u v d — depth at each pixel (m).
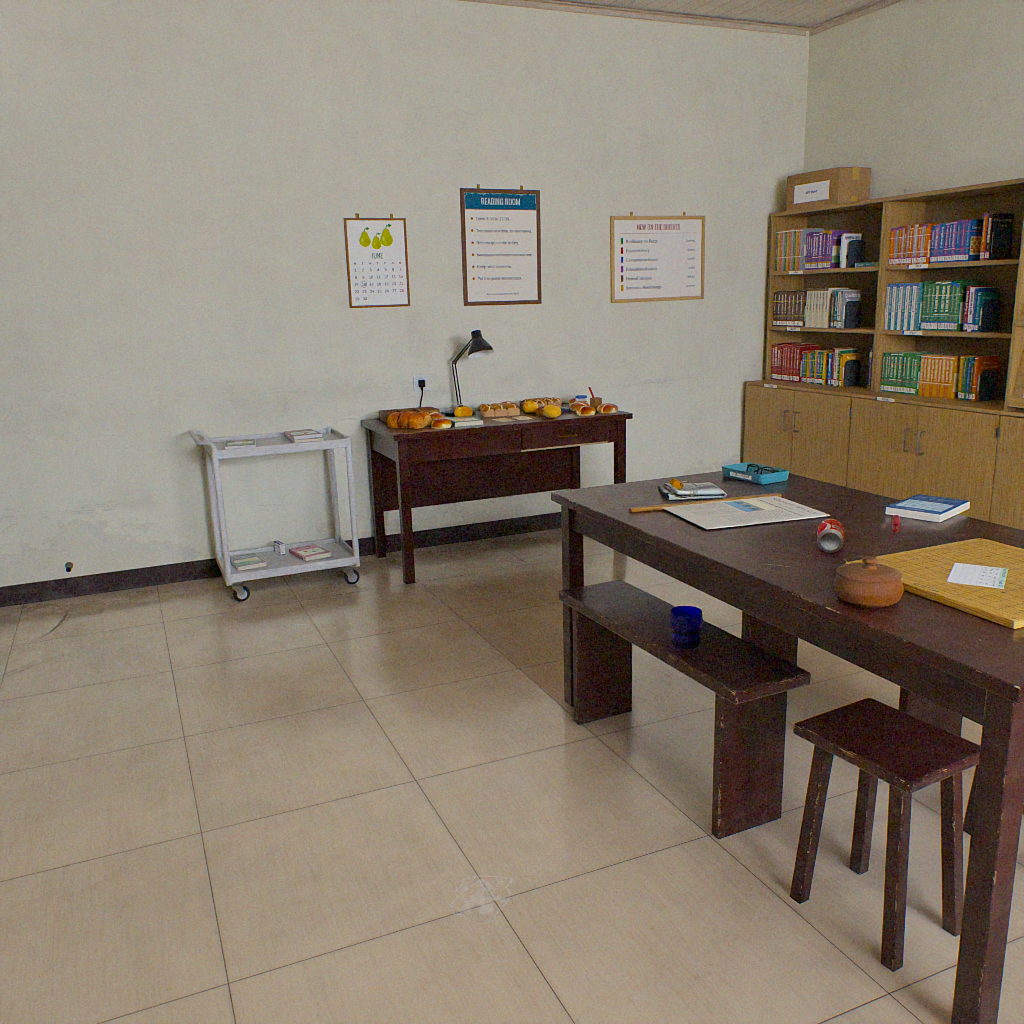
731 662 2.304
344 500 4.845
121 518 4.415
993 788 1.532
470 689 3.229
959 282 4.388
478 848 2.299
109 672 3.477
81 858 2.308
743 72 5.264
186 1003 1.818
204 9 4.100
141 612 4.146
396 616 3.993
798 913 2.025
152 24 4.031
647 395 5.464
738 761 2.274
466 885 2.156
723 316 5.563
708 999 1.788
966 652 1.574
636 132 5.074
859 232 5.192
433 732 2.919
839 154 5.288
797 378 5.471
